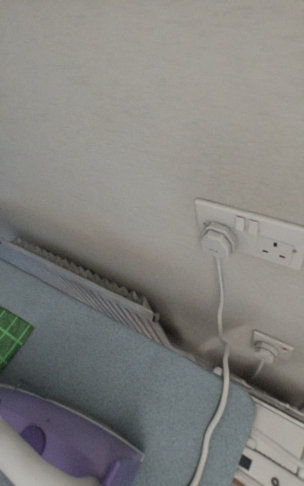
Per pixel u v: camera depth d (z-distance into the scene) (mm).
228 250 409
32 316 552
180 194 419
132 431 409
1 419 328
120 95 333
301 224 343
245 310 610
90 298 979
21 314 560
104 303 932
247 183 337
